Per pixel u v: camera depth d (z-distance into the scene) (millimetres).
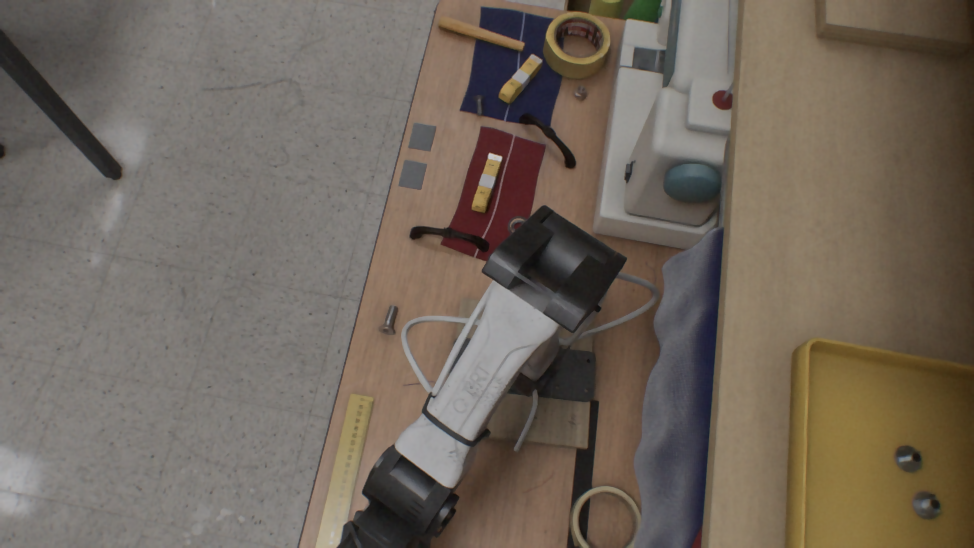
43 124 1989
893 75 625
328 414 1725
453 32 1219
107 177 1916
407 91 2051
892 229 573
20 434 1692
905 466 502
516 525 943
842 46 635
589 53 1210
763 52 631
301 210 1913
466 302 1035
